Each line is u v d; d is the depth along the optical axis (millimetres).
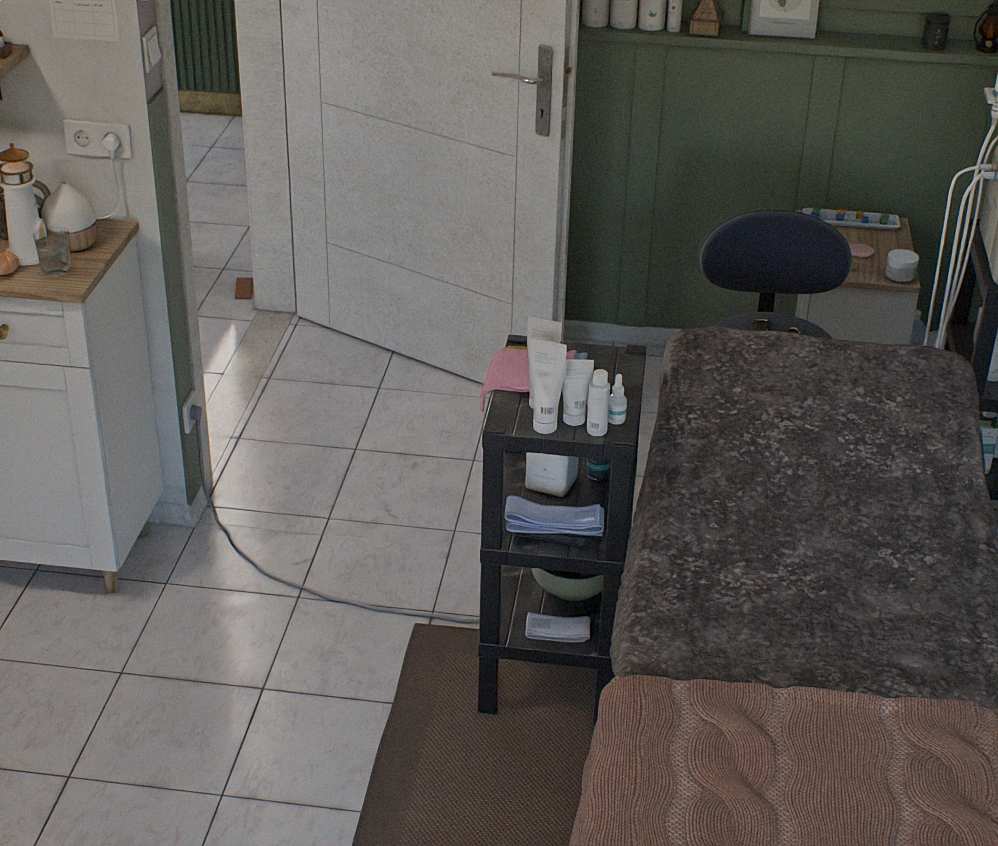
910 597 2901
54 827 3226
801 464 3183
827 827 2410
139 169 3597
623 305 4888
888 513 3076
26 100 3546
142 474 3860
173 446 3994
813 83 4439
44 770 3359
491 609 3361
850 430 3256
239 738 3450
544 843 3204
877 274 4253
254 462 4346
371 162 4565
